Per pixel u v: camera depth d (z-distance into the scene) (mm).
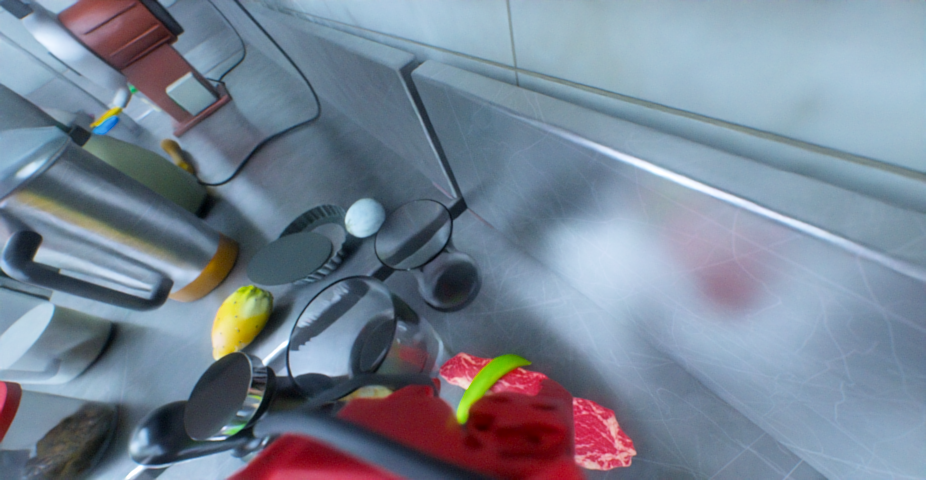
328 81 439
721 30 84
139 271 323
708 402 178
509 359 206
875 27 64
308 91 654
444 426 50
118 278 319
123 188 302
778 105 86
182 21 1364
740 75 88
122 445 302
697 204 96
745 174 89
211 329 352
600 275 187
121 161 418
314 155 494
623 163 109
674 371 191
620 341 209
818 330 94
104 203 284
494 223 286
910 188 77
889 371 86
